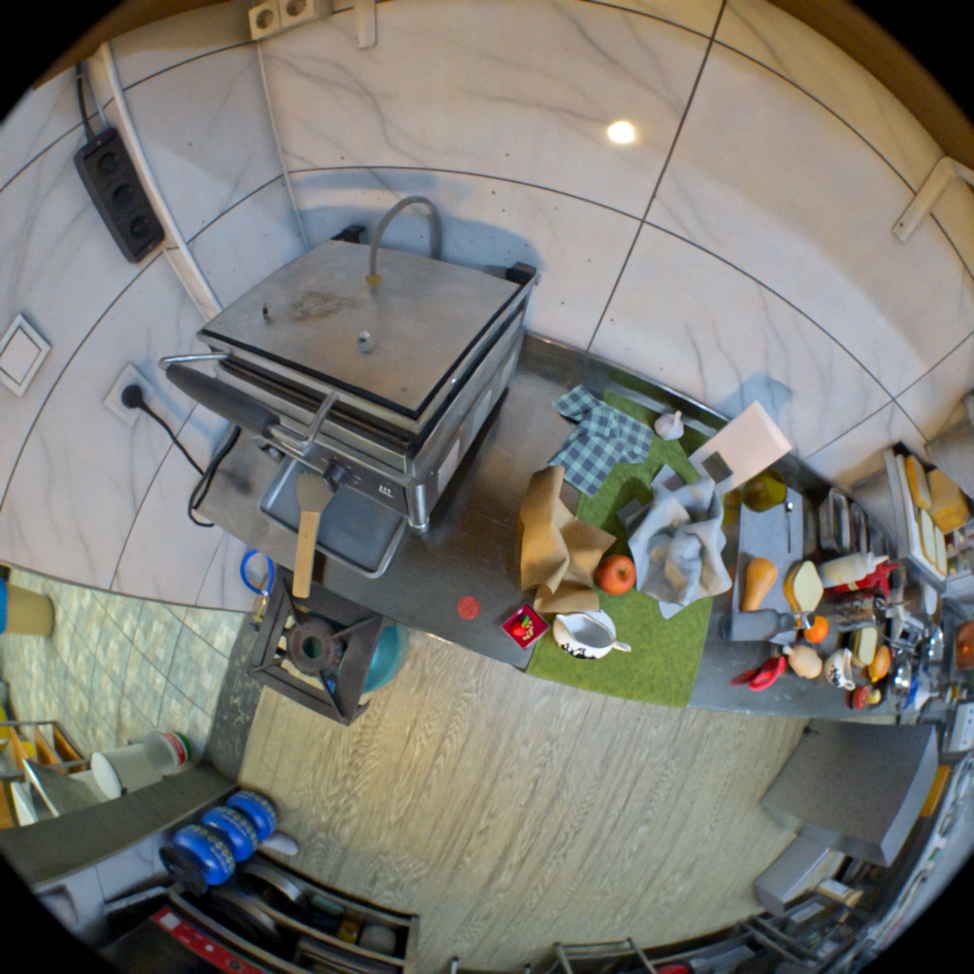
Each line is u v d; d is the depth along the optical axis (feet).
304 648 2.536
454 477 1.921
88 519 1.075
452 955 1.981
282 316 1.185
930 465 1.122
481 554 1.782
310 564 1.576
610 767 3.611
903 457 1.231
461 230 1.572
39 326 0.481
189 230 0.979
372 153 1.185
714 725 3.820
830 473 1.902
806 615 1.104
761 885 2.061
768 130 0.508
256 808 2.577
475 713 3.845
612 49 0.488
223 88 0.520
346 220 1.639
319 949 1.140
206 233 1.090
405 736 3.655
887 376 1.015
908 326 0.709
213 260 1.238
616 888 2.701
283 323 1.164
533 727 3.814
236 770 3.067
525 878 2.846
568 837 3.163
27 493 0.623
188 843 1.312
